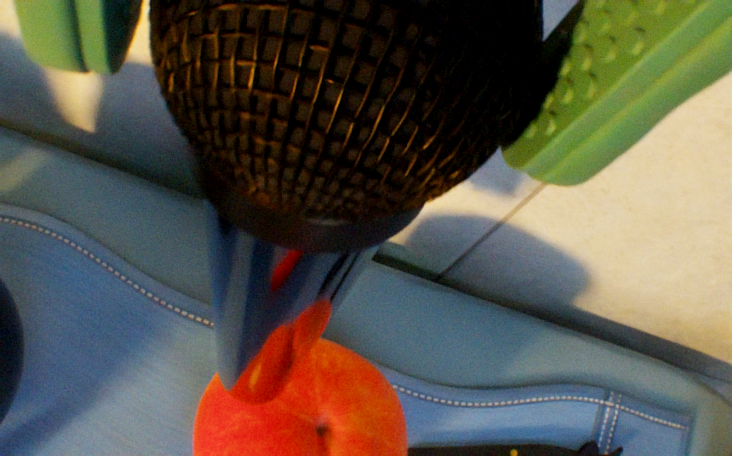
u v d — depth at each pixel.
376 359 0.299
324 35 0.054
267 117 0.058
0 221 0.260
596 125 0.068
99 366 0.250
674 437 0.334
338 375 0.211
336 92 0.056
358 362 0.222
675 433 0.335
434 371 0.306
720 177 0.235
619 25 0.062
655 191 0.253
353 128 0.058
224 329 0.133
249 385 0.160
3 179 0.271
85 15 0.055
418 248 0.342
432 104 0.058
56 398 0.238
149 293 0.271
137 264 0.278
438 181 0.068
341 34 0.054
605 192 0.262
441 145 0.062
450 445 0.288
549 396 0.318
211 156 0.068
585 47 0.067
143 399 0.251
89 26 0.057
